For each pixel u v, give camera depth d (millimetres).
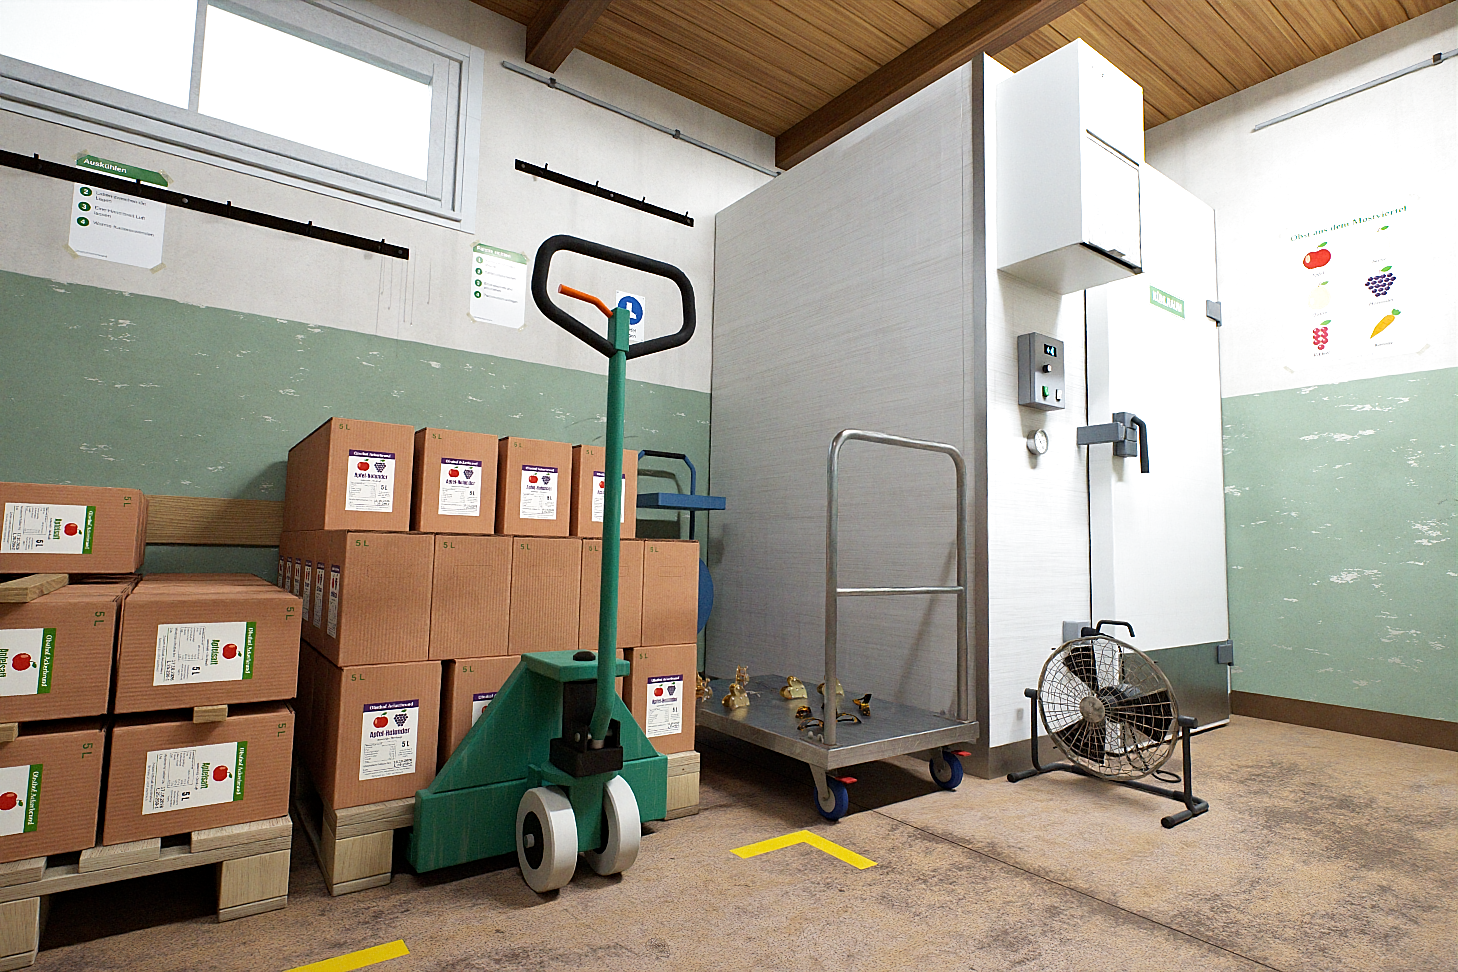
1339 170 2958
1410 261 2765
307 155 2476
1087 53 2144
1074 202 2099
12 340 2023
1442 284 2690
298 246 2443
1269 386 3100
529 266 2913
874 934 1249
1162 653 2598
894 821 1779
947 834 1704
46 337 2064
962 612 2066
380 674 1425
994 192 2304
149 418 2188
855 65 3153
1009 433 2280
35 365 2047
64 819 1158
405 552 1472
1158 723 1920
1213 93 3286
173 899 1313
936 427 2358
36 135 2075
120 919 1241
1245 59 3058
